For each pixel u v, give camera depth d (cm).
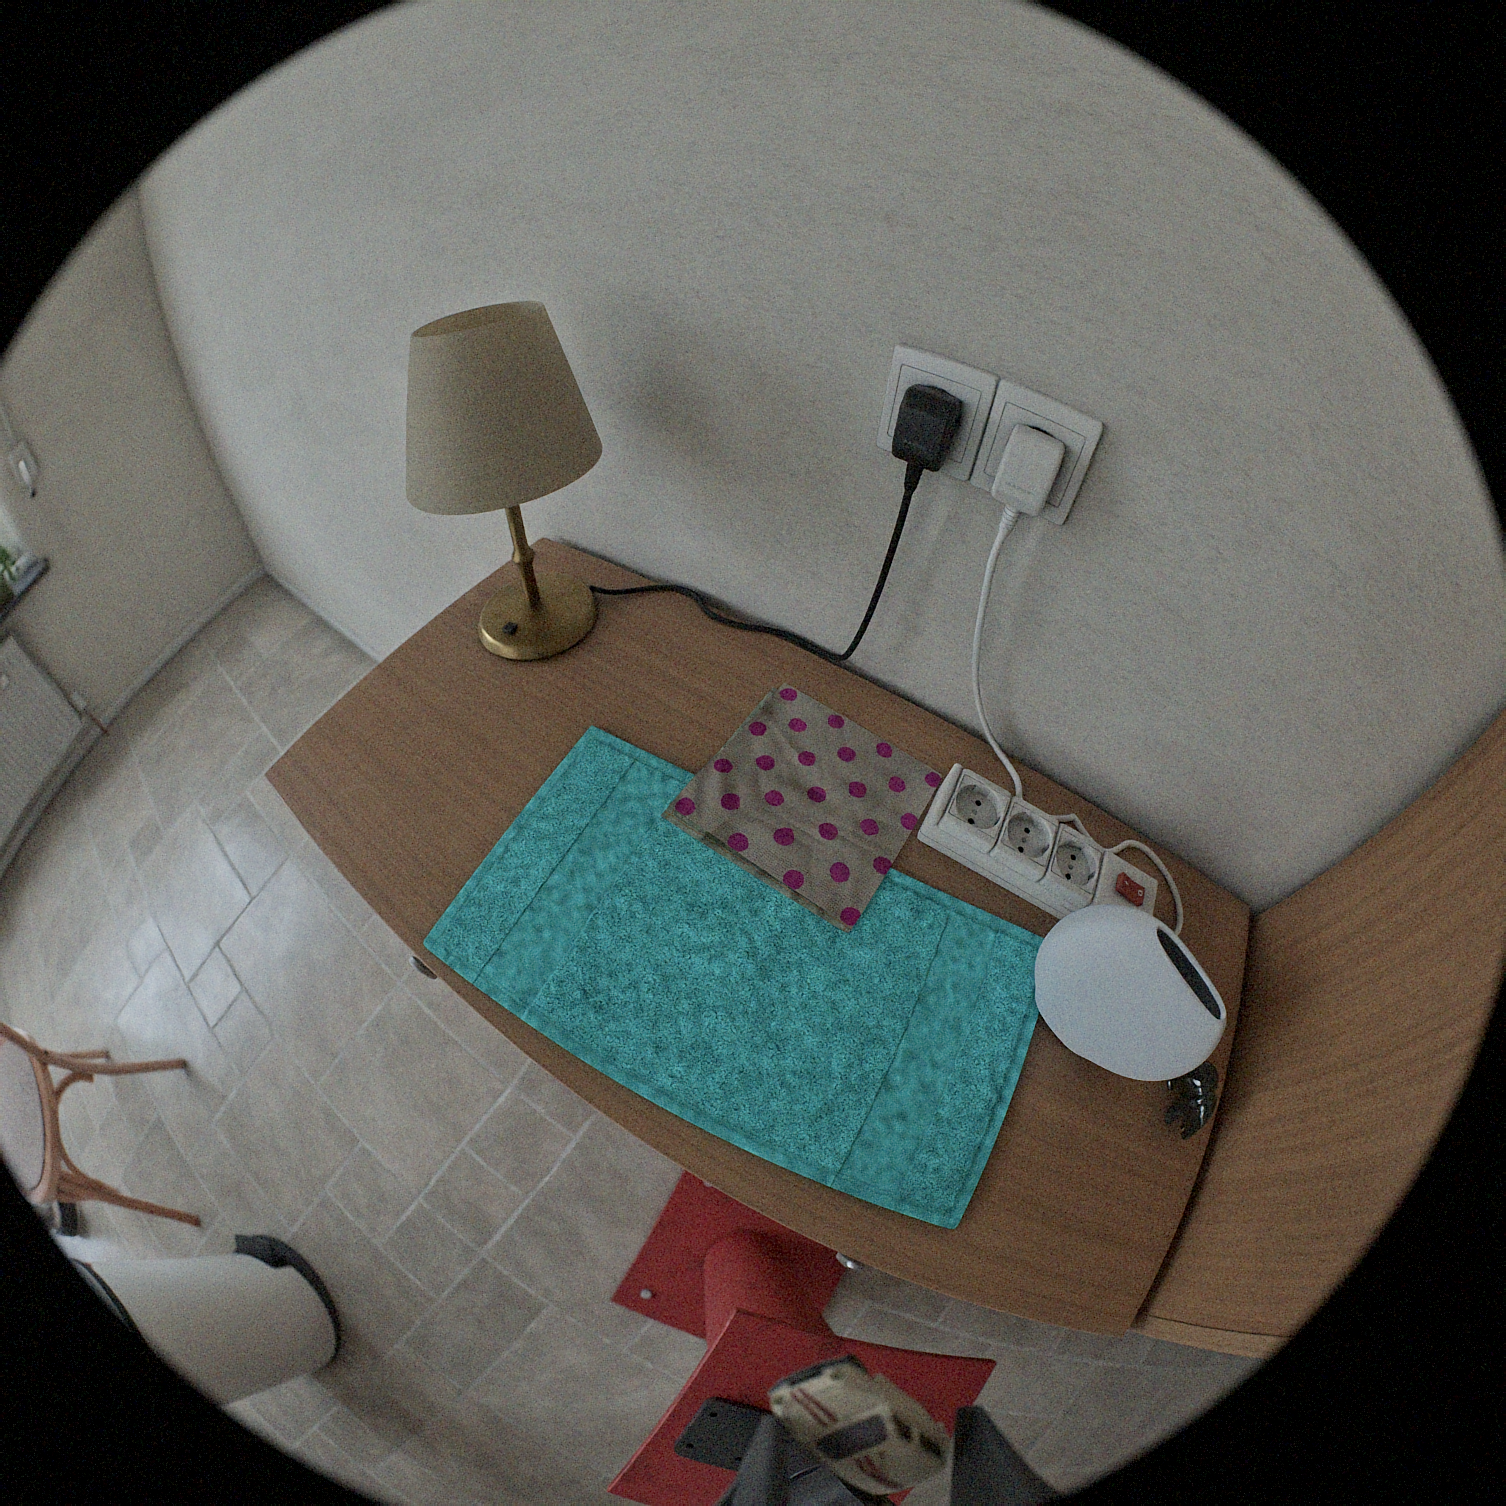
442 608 100.8
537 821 42.4
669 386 41.7
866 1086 32.0
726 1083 32.2
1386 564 15.8
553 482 37.3
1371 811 24.7
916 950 37.4
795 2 11.0
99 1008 82.3
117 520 112.2
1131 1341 51.6
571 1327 65.6
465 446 32.9
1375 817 24.5
